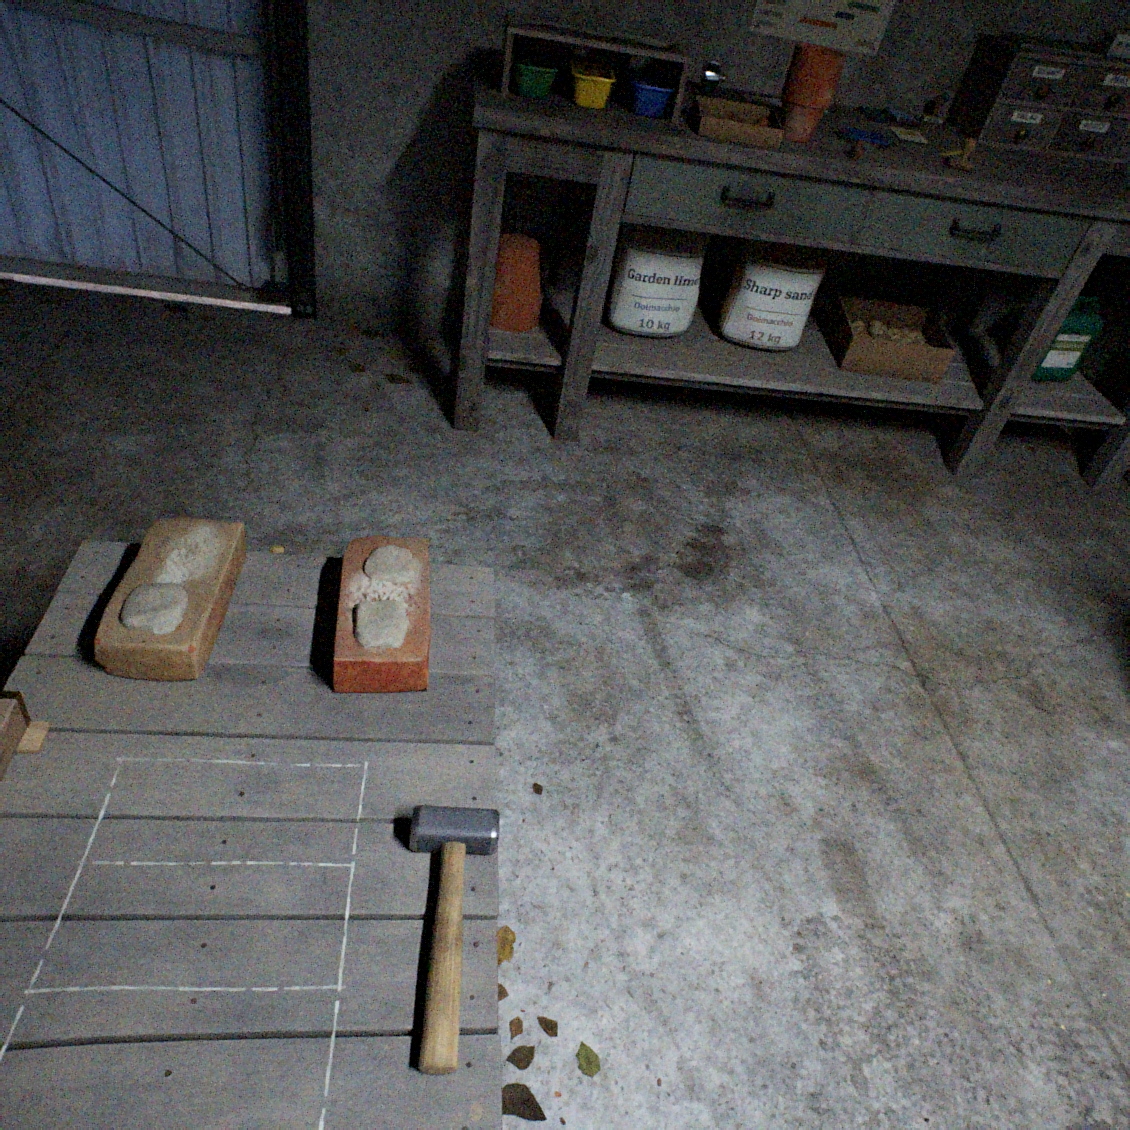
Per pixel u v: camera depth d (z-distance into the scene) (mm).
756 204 2106
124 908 882
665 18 2328
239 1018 824
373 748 1069
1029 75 2287
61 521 1922
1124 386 2874
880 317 2730
